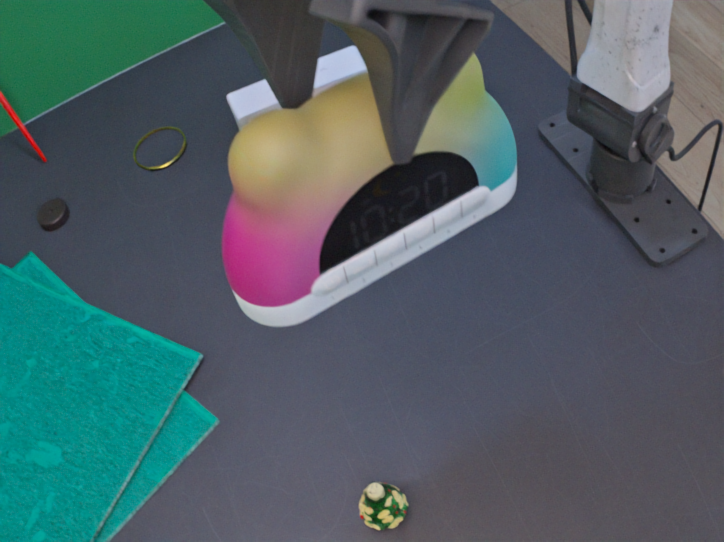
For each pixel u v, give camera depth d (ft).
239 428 2.166
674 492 1.842
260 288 1.271
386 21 0.915
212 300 2.420
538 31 6.834
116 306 2.472
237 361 2.286
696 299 2.131
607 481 1.898
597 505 1.869
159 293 2.470
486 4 2.980
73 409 2.262
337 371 2.214
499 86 2.715
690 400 1.971
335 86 1.207
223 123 2.845
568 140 2.486
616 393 2.027
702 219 2.273
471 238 2.383
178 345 2.324
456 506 1.940
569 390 2.059
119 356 2.340
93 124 2.988
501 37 2.858
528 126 2.591
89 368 2.335
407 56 1.036
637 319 2.134
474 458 2.003
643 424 1.963
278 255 1.221
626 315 2.148
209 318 2.385
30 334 2.450
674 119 6.019
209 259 2.509
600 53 1.869
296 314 1.334
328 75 2.614
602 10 1.777
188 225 2.604
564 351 2.124
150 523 2.044
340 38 3.000
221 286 2.443
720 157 5.734
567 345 2.133
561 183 2.438
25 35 2.787
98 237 2.649
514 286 2.266
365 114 1.161
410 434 2.073
